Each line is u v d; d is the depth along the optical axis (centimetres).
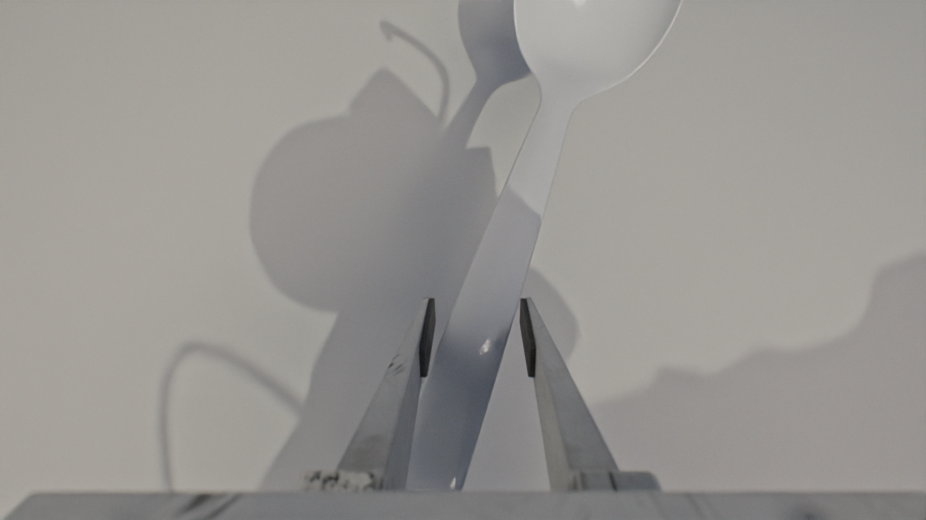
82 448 24.3
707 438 26.5
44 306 26.6
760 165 32.9
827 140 34.0
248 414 25.3
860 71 36.4
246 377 26.0
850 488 26.0
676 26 36.8
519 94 33.6
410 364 12.3
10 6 33.4
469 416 15.2
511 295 15.7
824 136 34.1
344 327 27.2
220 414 25.3
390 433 9.8
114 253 27.8
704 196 31.7
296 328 27.1
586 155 32.2
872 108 35.3
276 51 33.5
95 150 30.0
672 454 26.0
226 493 6.2
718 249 30.5
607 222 30.6
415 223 29.7
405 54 34.2
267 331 26.9
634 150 32.6
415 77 33.5
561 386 11.4
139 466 24.2
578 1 21.9
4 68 31.6
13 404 24.8
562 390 11.2
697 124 33.7
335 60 33.6
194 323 26.8
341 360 26.6
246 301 27.4
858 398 27.8
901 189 33.0
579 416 10.3
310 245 28.8
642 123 33.4
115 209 28.8
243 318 27.1
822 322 29.2
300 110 32.0
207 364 26.1
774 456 26.4
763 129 33.9
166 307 27.0
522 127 32.7
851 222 31.8
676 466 25.9
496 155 31.8
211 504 6.0
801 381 27.9
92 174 29.4
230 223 28.9
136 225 28.5
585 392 26.9
